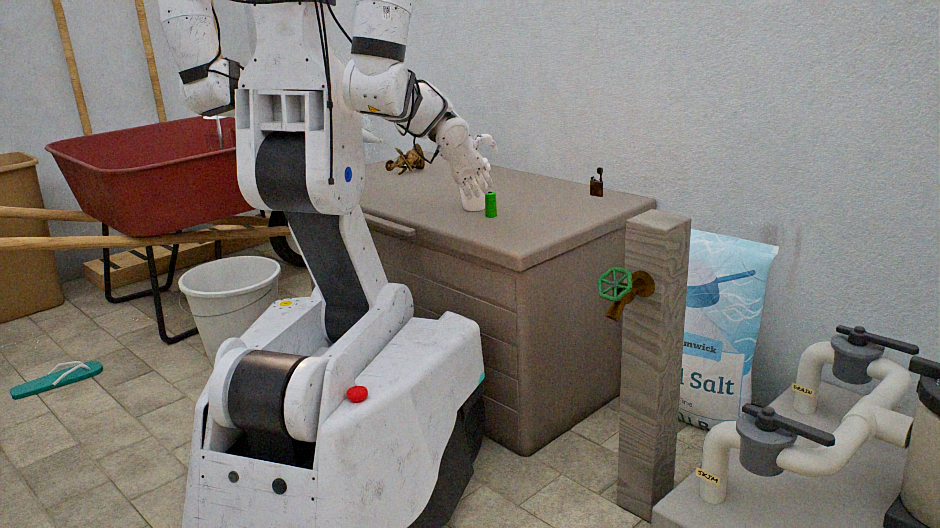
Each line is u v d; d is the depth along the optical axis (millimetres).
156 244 2435
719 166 1892
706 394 1855
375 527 1413
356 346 1516
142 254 3110
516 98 2318
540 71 2218
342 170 1404
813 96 1677
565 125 2210
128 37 3014
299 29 1331
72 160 2355
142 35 2985
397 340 1641
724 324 1775
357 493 1382
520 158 2380
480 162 1726
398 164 2282
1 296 2688
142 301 2851
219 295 2154
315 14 1351
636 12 1933
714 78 1833
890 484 1489
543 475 1783
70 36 2868
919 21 1489
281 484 1368
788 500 1459
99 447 1971
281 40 1348
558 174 2285
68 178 2542
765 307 1915
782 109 1736
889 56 1545
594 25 2036
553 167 2291
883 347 1590
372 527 1408
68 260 3057
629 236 1432
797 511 1429
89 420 2095
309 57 1338
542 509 1673
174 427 2043
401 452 1459
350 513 1370
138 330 2618
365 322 1581
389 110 1241
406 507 1469
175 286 2974
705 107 1873
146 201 2282
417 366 1531
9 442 2012
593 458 1835
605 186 2169
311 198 1386
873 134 1611
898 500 1394
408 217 1902
